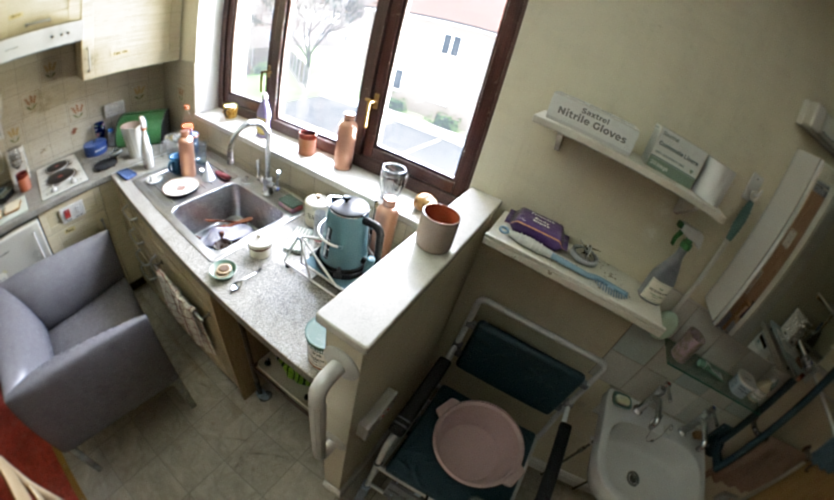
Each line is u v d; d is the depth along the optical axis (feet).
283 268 3.530
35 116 3.228
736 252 2.165
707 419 2.858
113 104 4.704
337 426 2.440
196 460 3.722
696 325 2.614
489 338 3.596
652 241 2.613
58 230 3.505
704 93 1.848
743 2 1.284
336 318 1.672
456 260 2.736
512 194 3.163
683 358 2.506
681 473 2.711
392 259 2.149
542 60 2.453
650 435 2.993
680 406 3.022
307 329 2.549
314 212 4.081
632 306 2.461
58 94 3.505
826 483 1.362
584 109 2.100
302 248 3.266
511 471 2.921
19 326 2.187
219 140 5.224
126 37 3.715
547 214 3.066
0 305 2.097
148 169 4.445
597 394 3.628
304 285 3.412
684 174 1.947
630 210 2.621
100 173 4.055
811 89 1.209
